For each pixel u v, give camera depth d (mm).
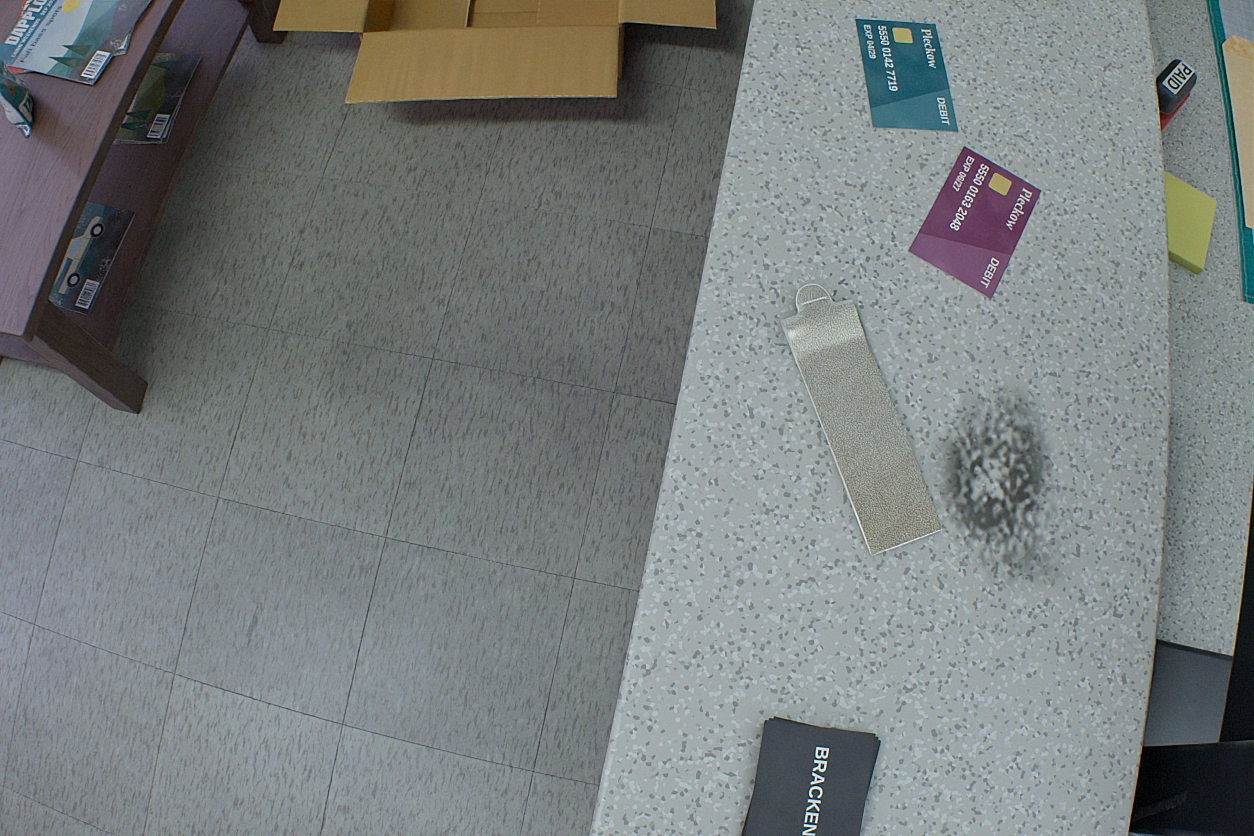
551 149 1800
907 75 593
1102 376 536
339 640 1544
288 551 1585
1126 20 615
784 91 589
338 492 1614
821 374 533
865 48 599
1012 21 610
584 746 1499
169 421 1650
